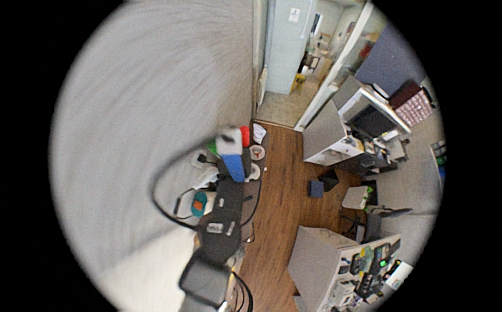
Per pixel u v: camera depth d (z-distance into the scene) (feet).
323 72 7.225
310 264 1.736
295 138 4.987
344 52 1.102
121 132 0.294
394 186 1.730
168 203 0.761
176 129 0.740
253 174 1.696
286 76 5.158
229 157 0.443
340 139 2.142
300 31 2.323
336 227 3.099
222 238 0.338
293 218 3.524
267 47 3.462
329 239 1.950
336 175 3.849
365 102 1.530
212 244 0.311
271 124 5.371
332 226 3.154
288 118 5.548
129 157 0.369
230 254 0.295
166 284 0.487
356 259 0.873
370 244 0.980
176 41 0.352
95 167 0.169
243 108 3.017
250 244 3.192
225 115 1.770
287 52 3.642
